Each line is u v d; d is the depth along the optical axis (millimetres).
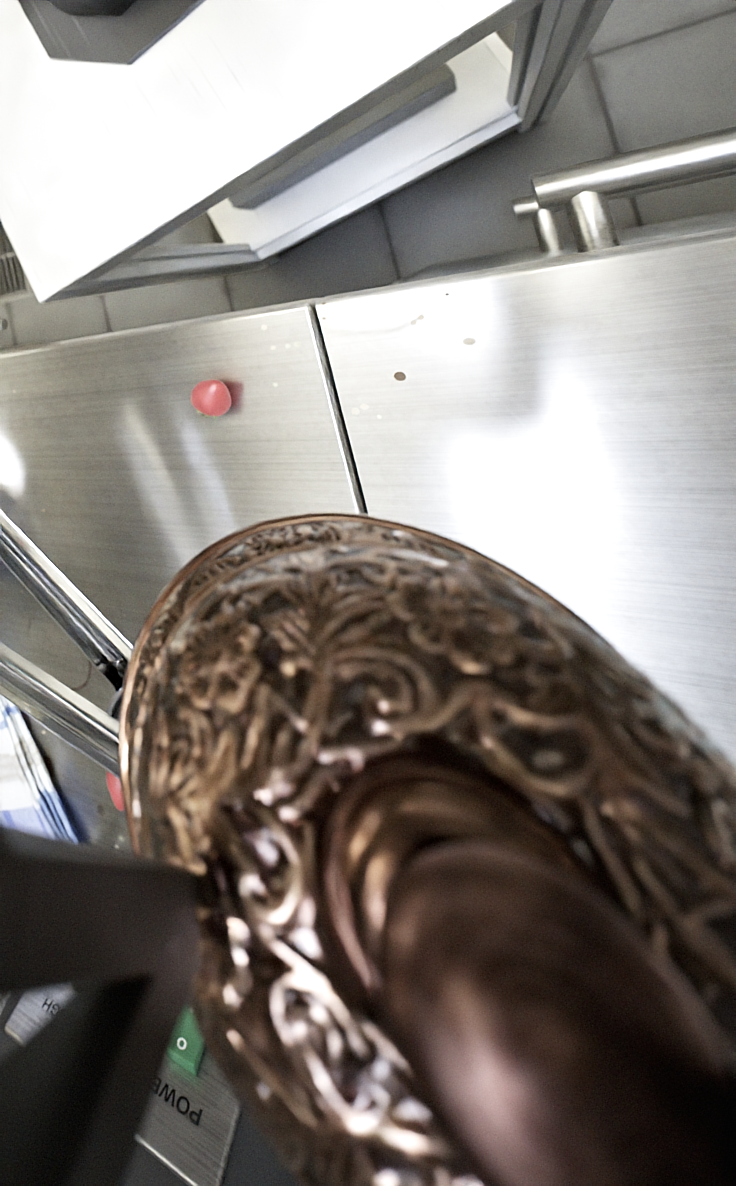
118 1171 59
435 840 74
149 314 1348
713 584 249
